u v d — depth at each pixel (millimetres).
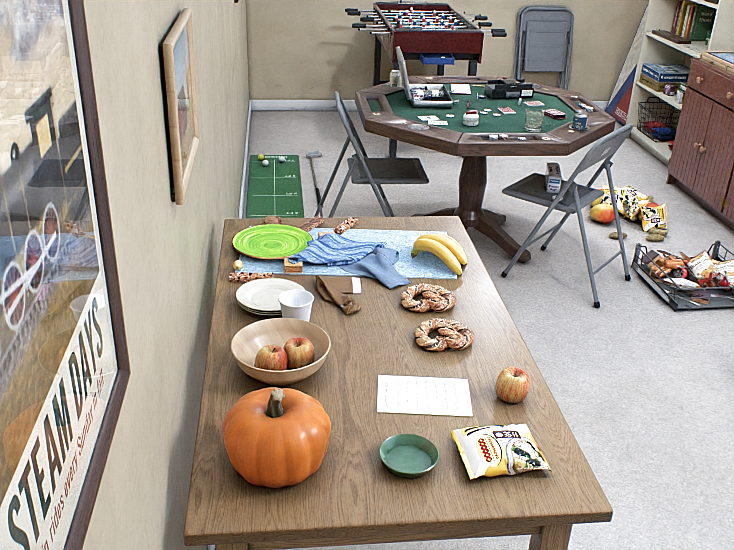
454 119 3727
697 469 2706
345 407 1731
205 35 2501
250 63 6255
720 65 4599
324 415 1515
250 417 1476
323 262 2305
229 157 3625
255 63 6260
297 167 5238
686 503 2558
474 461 1543
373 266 2308
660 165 5536
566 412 2968
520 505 1481
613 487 2613
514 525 1467
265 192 4824
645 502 2555
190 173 1759
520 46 6297
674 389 3124
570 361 3278
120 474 1065
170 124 1549
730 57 4681
